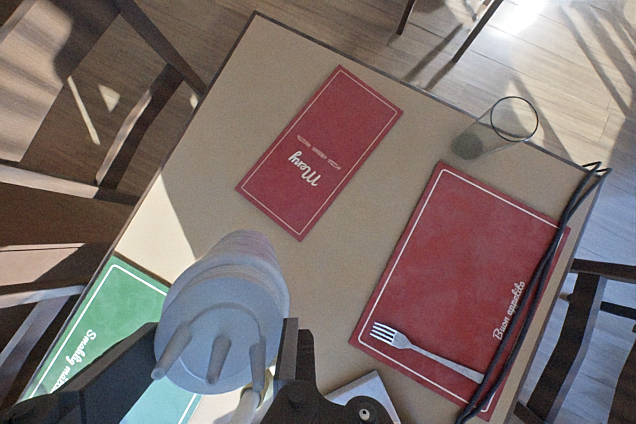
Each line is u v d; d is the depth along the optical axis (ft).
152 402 1.157
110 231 3.684
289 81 1.353
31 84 1.120
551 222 1.251
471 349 1.183
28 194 3.423
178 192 1.285
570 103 3.907
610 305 3.037
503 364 1.176
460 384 1.166
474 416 1.165
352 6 4.096
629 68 3.973
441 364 1.176
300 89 1.348
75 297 3.104
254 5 4.099
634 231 3.683
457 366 1.159
